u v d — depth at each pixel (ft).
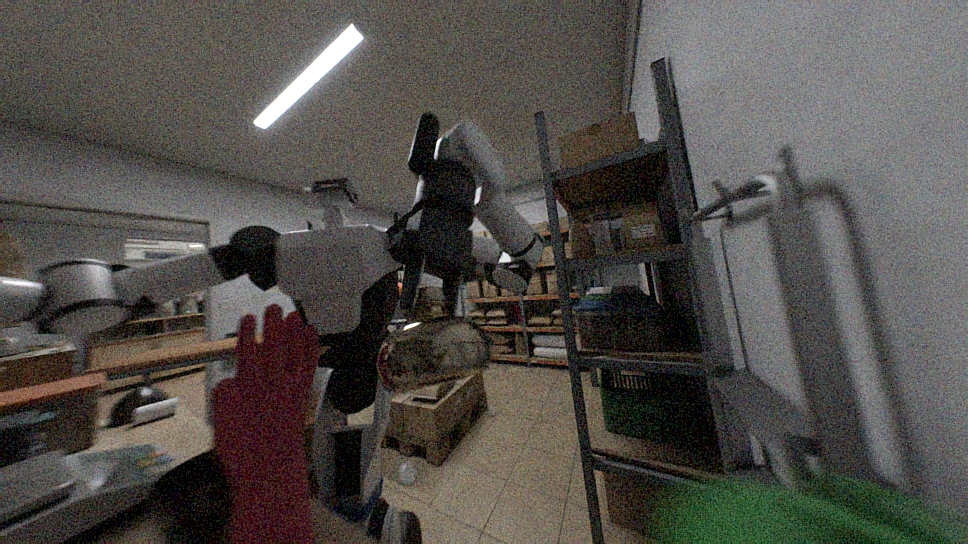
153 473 1.305
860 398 1.088
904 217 0.825
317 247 1.835
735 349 2.241
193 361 4.045
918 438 0.887
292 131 6.705
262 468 0.847
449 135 1.181
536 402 7.574
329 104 5.888
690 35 2.152
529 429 6.288
